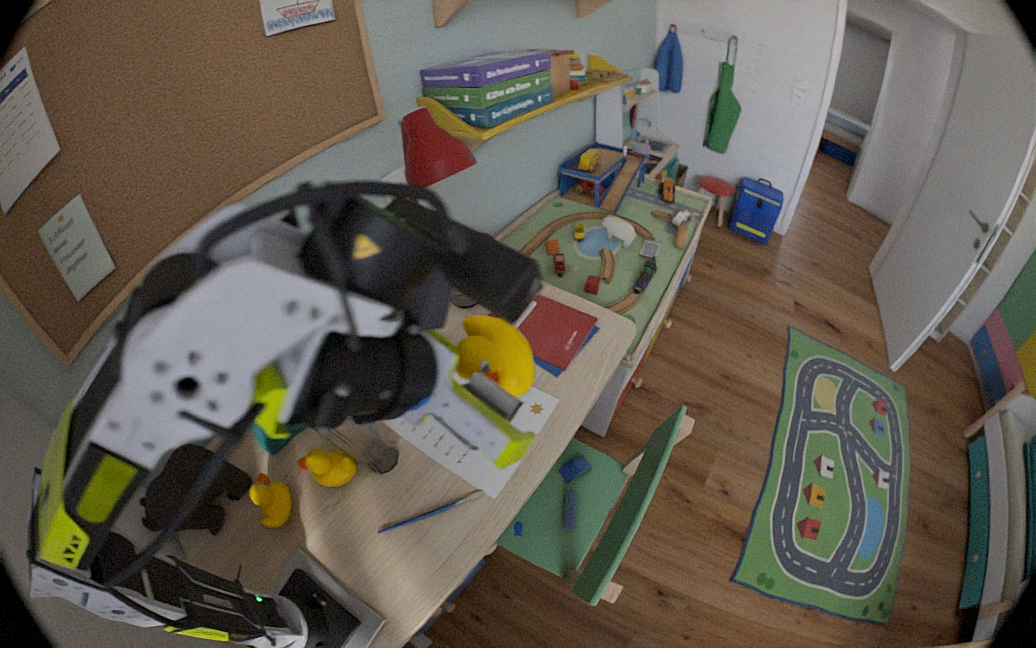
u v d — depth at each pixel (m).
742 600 0.729
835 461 0.979
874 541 0.679
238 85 0.374
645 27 1.537
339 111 0.571
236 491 0.453
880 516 0.738
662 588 0.829
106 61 0.142
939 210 0.877
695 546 0.909
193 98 0.316
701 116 1.922
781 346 1.425
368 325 0.140
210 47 0.291
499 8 0.753
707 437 1.184
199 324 0.079
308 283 0.106
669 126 2.121
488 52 0.818
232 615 0.163
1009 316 0.635
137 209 0.307
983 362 0.870
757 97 1.580
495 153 1.057
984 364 0.854
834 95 3.800
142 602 0.072
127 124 0.232
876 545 0.662
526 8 0.827
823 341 1.406
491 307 0.183
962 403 0.876
